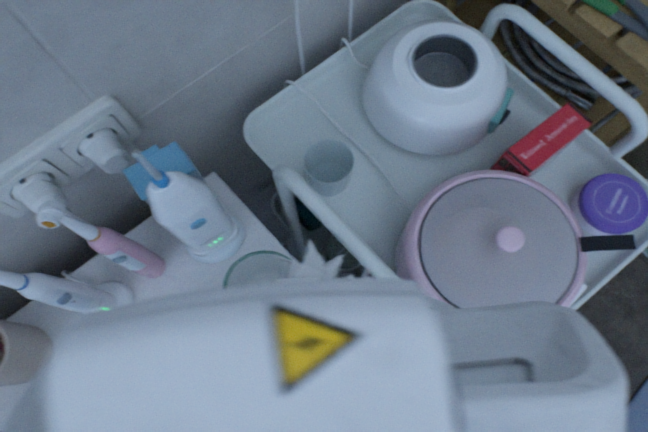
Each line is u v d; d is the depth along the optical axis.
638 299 1.364
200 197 0.474
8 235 0.570
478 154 0.631
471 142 0.610
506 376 0.176
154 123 0.582
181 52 0.516
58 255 0.676
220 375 0.085
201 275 0.627
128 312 0.094
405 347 0.085
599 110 0.768
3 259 0.601
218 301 0.093
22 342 0.542
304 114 0.648
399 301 0.090
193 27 0.499
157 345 0.087
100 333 0.090
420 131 0.581
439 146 0.601
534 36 0.569
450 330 0.201
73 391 0.086
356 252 0.501
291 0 0.567
